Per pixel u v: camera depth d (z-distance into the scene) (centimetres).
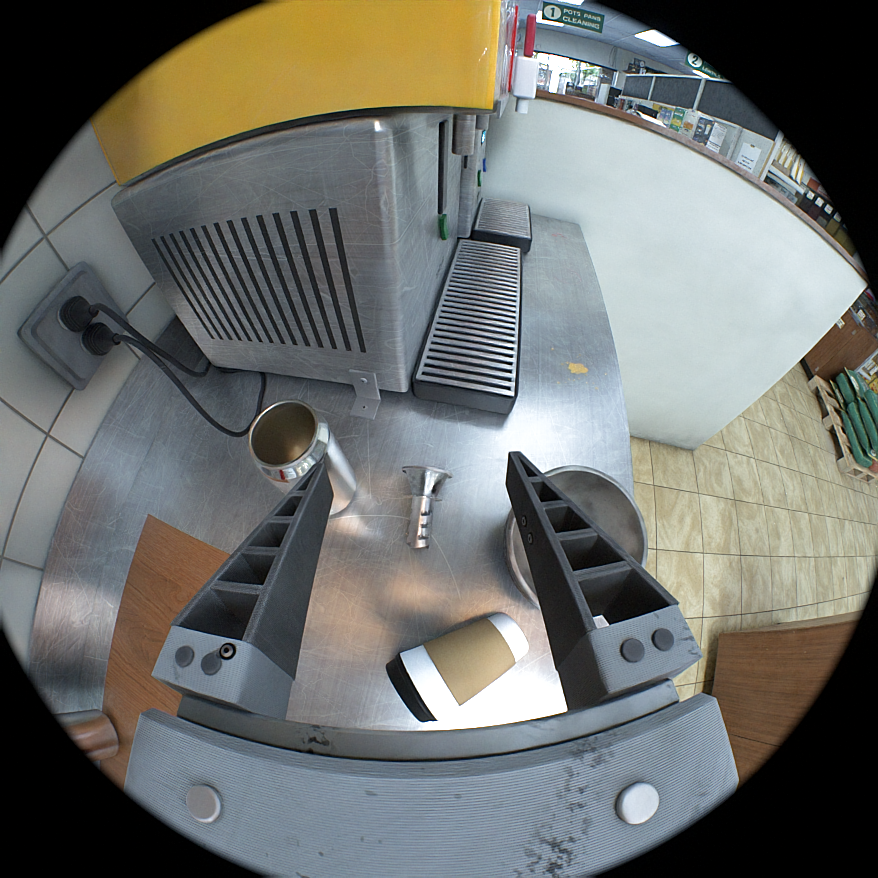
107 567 26.1
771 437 137.0
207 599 5.3
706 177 39.7
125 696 18.4
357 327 27.6
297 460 20.9
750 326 66.6
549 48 339.2
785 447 133.2
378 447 34.6
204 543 28.7
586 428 35.7
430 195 25.2
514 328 38.6
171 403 37.5
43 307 13.9
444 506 31.5
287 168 14.7
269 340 31.4
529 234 51.9
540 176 56.3
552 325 44.2
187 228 18.8
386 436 35.2
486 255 47.1
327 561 28.8
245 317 28.6
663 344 87.8
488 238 53.2
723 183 38.5
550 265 52.7
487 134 50.1
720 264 56.3
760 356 73.3
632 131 39.0
